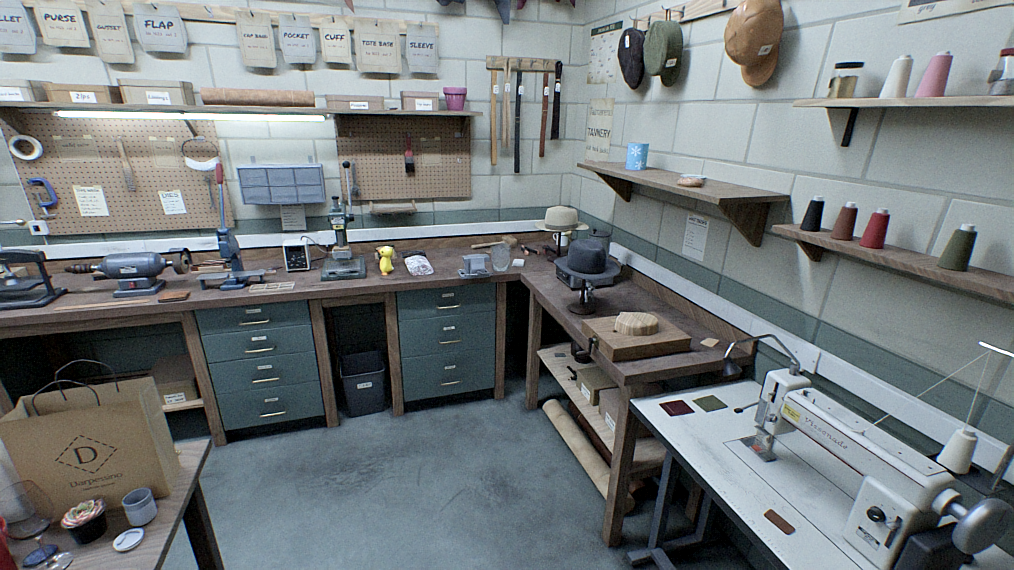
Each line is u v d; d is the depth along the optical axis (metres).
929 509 0.970
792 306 1.606
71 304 2.089
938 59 1.075
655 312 2.136
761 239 1.694
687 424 1.529
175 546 1.932
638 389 1.675
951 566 0.987
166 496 1.234
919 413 1.229
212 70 2.359
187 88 2.259
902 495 1.000
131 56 2.211
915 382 1.262
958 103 1.014
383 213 2.875
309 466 2.369
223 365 2.337
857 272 1.383
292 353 2.426
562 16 2.770
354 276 2.459
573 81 2.932
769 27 1.475
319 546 1.942
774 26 1.479
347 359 2.857
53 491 1.129
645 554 1.883
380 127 2.667
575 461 2.440
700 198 1.568
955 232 1.072
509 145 2.890
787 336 1.595
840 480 1.310
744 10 1.488
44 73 2.174
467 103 2.787
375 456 2.446
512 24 2.703
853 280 1.396
